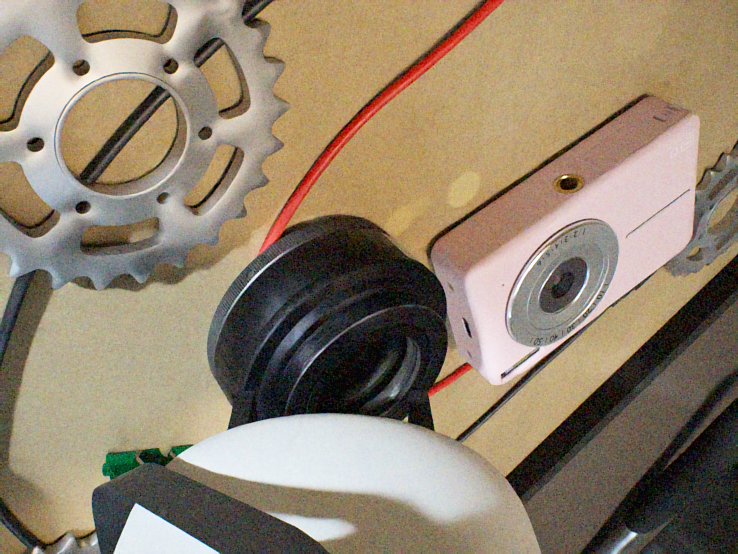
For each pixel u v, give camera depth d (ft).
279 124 0.531
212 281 0.581
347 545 0.321
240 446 0.394
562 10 0.630
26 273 0.475
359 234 0.592
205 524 0.307
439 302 0.636
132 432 0.629
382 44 0.542
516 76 0.645
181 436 0.668
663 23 0.721
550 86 0.679
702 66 0.806
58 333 0.527
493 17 0.589
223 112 0.492
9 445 0.560
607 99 0.741
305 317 0.545
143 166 0.488
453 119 0.631
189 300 0.579
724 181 0.985
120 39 0.414
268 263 0.570
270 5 0.473
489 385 0.958
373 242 0.587
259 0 0.458
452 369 0.879
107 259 0.494
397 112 0.590
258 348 0.539
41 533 0.637
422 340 0.601
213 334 0.590
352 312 0.546
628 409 1.201
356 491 0.353
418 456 0.388
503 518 0.377
